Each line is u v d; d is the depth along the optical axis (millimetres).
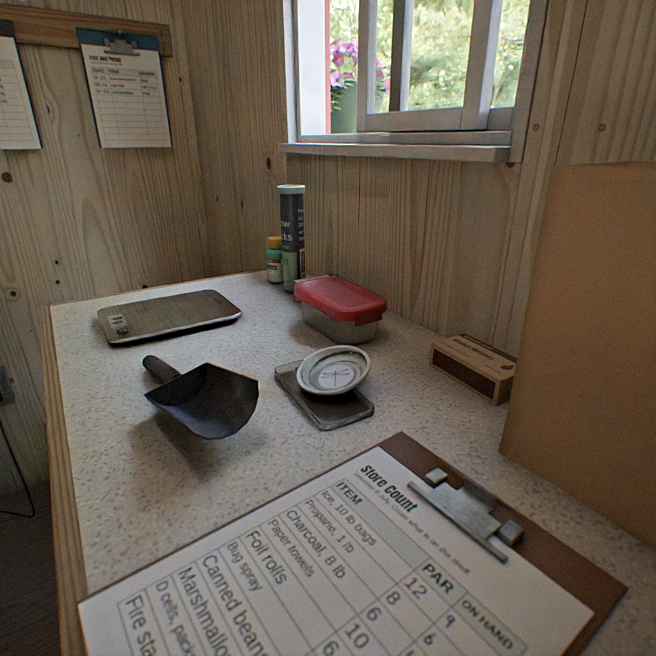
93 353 659
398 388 565
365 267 862
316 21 931
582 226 338
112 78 1329
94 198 1442
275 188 1117
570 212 340
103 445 461
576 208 337
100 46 1287
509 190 560
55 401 539
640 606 301
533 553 337
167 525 366
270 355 652
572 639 277
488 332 639
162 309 779
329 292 723
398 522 362
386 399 541
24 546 1403
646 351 327
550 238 355
